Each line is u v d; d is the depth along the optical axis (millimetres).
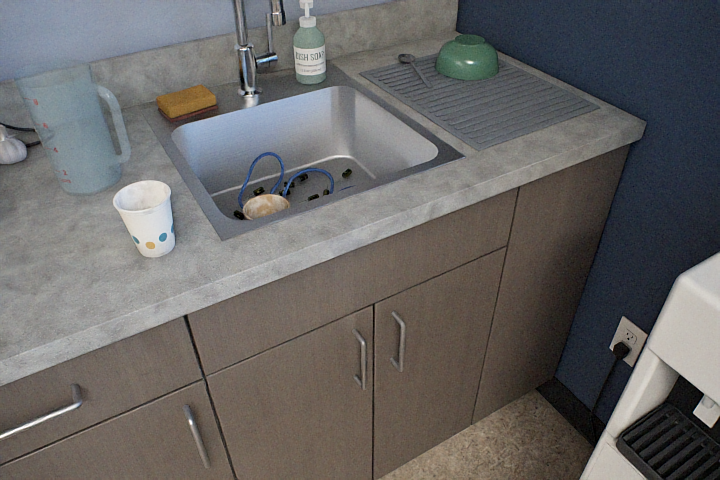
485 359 1292
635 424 869
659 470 808
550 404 1632
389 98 1142
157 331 745
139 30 1088
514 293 1190
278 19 900
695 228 1052
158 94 1150
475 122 1045
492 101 1119
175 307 717
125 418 803
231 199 1161
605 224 1244
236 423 944
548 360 1490
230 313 796
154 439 860
